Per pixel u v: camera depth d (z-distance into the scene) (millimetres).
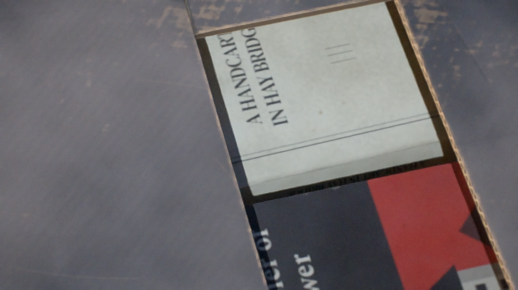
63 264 675
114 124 722
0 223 688
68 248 680
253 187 784
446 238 748
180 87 736
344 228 751
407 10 765
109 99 732
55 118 725
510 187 700
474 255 742
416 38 754
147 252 679
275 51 837
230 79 825
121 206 694
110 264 675
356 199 762
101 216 691
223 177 704
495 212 692
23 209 693
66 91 734
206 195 698
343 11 855
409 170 808
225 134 802
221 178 703
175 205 694
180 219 690
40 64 745
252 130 804
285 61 833
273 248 744
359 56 835
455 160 812
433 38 754
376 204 760
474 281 733
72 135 719
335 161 793
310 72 828
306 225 752
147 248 680
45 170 706
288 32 845
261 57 834
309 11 766
